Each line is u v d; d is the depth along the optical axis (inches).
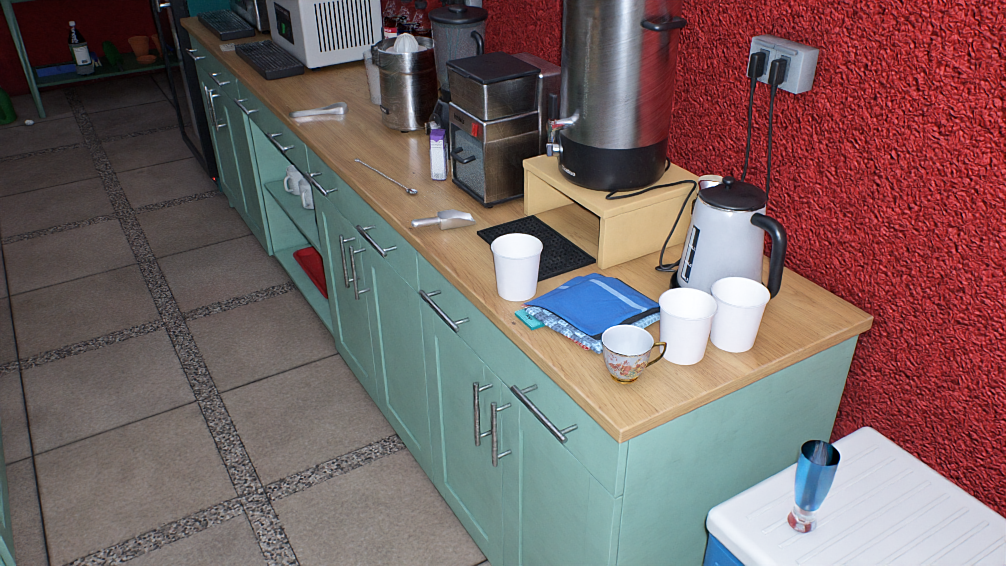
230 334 118.95
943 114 50.04
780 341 56.24
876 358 59.79
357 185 79.06
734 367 53.83
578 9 58.54
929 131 51.15
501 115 69.91
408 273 75.82
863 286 58.96
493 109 69.16
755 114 63.20
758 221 54.78
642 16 57.19
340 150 86.37
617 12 57.05
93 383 109.60
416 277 74.25
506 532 72.85
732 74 64.08
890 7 51.05
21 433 101.28
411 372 84.67
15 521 89.16
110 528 88.14
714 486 59.63
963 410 54.73
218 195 159.44
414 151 85.90
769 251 66.07
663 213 65.37
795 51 55.97
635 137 62.11
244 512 90.00
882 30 51.96
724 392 52.83
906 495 49.18
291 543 86.13
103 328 120.66
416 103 88.28
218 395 107.22
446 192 77.24
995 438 53.26
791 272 64.05
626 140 62.12
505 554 74.72
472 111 70.65
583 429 54.47
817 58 56.69
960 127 49.35
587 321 57.01
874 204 56.17
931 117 50.77
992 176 48.51
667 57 60.00
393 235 76.43
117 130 189.91
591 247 67.84
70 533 87.62
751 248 56.45
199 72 138.52
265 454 97.60
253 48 118.66
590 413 51.37
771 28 59.52
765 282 62.83
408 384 86.78
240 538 86.79
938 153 51.05
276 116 101.72
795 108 59.70
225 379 109.97
